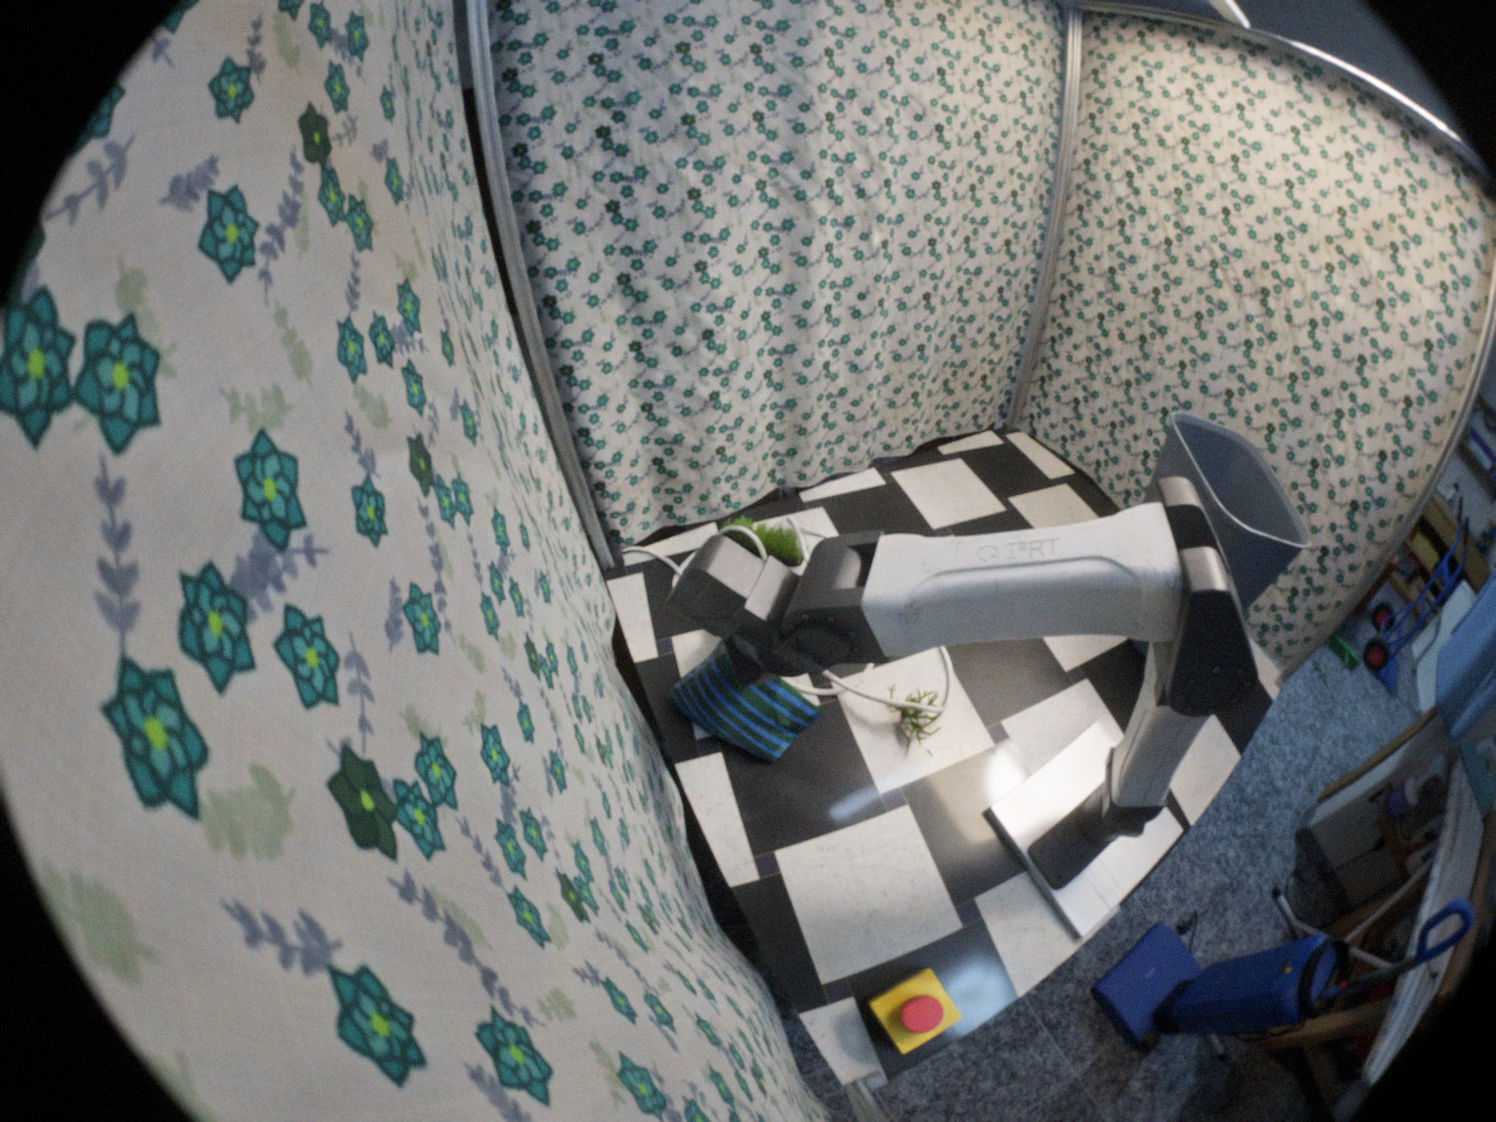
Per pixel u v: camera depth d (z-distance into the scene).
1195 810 0.469
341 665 0.067
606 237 0.521
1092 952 0.930
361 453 0.086
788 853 0.507
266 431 0.053
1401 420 0.278
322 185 0.060
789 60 0.431
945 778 0.559
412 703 0.089
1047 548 0.251
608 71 0.370
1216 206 0.447
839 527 0.865
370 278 0.092
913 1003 0.326
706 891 1.173
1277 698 1.359
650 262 0.559
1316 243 0.315
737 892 0.476
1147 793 0.344
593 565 0.661
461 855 0.080
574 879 0.141
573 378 0.612
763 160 0.528
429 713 0.095
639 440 0.744
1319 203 0.273
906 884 0.473
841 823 0.530
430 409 0.134
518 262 0.454
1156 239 0.588
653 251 0.550
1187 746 0.289
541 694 0.187
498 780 0.120
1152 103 0.430
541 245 0.479
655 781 0.425
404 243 0.112
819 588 0.315
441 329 0.147
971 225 0.718
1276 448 0.524
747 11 0.364
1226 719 0.551
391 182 0.097
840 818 0.534
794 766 0.582
